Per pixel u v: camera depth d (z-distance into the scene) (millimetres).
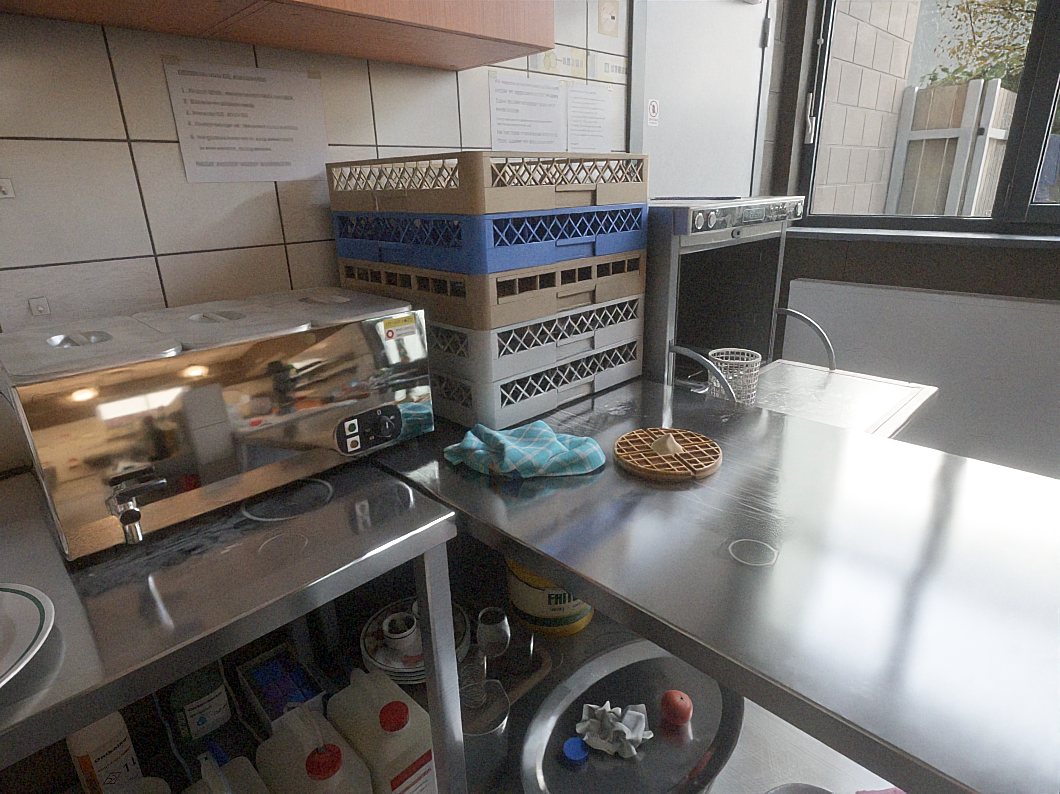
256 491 863
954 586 678
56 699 560
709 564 728
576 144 1850
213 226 1192
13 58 941
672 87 2115
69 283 1051
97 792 1109
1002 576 692
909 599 659
